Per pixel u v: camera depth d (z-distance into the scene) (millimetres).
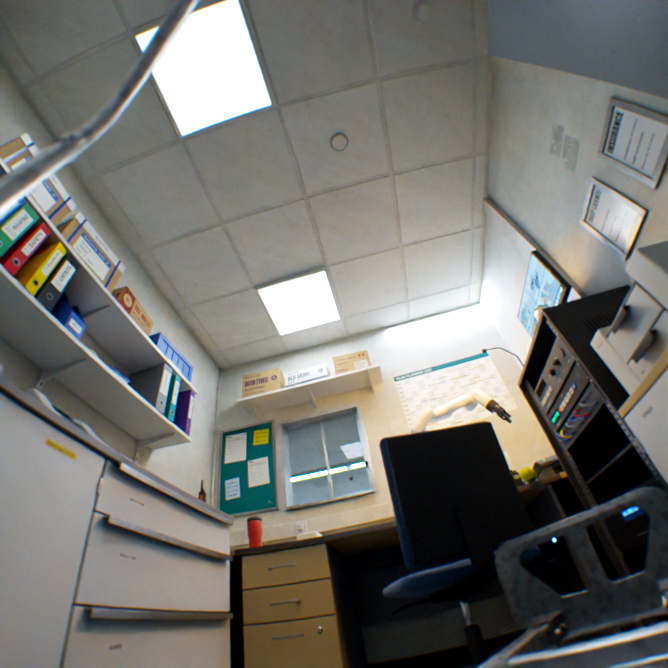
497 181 2166
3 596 541
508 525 928
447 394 2629
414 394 2701
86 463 886
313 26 1510
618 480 1285
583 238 1500
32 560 631
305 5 1435
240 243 2397
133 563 925
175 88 1595
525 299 1764
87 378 1429
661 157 945
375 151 2053
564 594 1200
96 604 745
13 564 587
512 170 1939
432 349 2952
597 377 1064
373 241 2548
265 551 1530
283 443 2693
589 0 707
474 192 2349
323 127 1905
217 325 2931
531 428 2275
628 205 1155
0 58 1319
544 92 1411
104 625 741
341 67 1674
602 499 1258
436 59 1686
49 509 721
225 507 2396
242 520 2317
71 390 1473
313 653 1202
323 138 1953
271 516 2297
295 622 1297
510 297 2495
